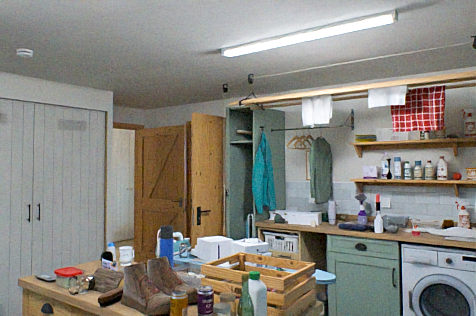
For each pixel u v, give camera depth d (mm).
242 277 1580
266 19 2265
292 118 4397
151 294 1611
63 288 1923
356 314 3288
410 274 3073
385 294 3157
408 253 3081
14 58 3052
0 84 3459
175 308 1469
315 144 3731
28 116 3688
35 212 3715
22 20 2261
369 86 2788
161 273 1778
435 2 2041
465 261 2854
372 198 3852
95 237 4236
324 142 3906
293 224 3717
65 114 3994
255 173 3870
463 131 3415
